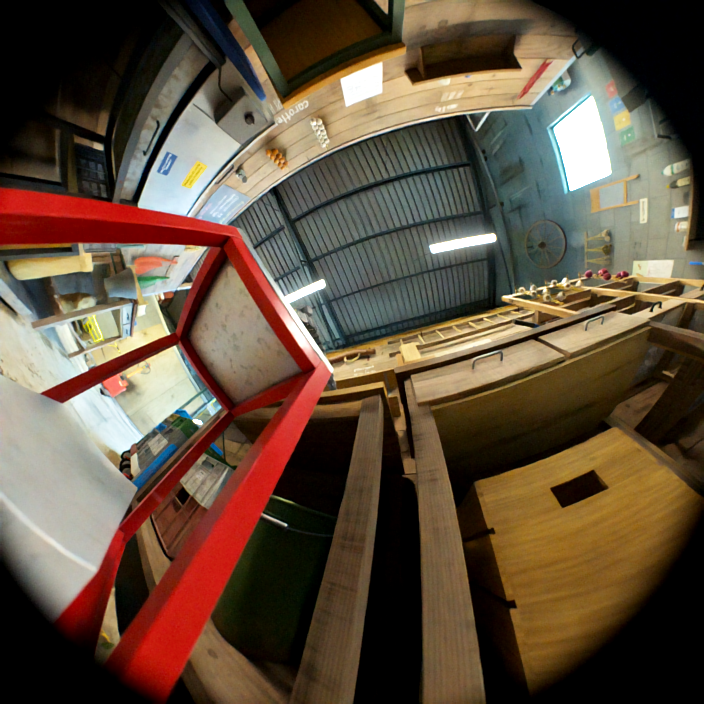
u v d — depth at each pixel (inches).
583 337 7.59
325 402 20.39
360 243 159.57
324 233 157.29
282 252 175.21
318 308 166.01
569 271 43.82
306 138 26.05
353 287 192.24
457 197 103.83
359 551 4.62
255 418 21.82
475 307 173.19
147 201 11.60
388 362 73.91
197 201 19.48
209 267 9.87
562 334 10.12
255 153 25.40
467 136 54.09
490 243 113.49
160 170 8.83
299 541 7.31
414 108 17.36
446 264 152.84
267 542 6.77
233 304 12.32
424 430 12.05
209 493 11.25
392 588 7.44
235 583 3.68
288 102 7.44
